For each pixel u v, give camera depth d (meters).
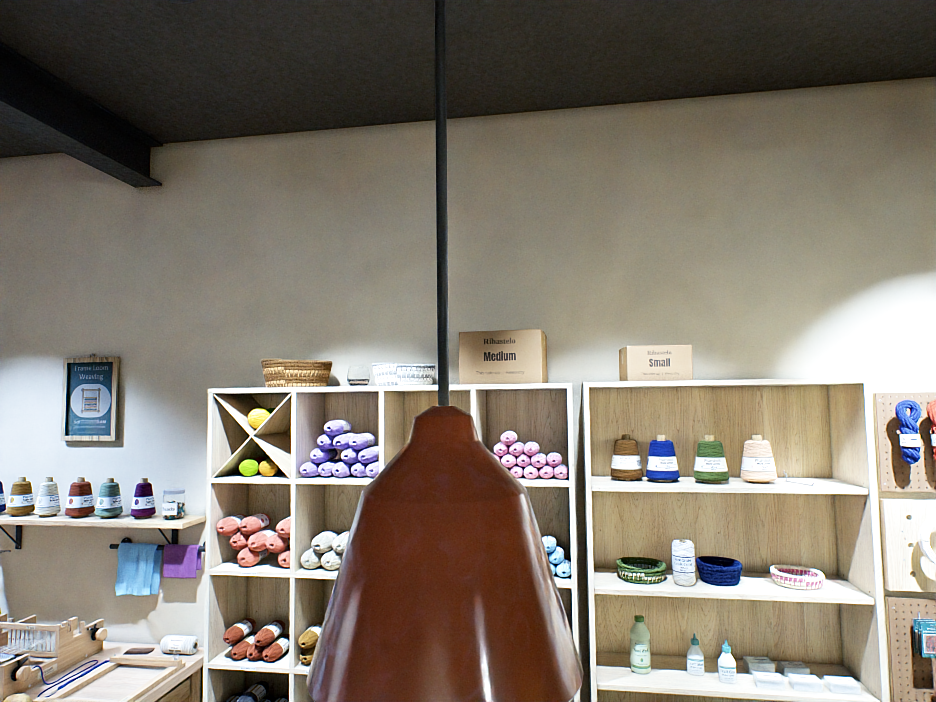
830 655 2.275
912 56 2.222
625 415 2.454
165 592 2.735
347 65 2.238
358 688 0.514
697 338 2.440
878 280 2.347
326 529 2.623
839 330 2.357
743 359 2.407
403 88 2.407
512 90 2.433
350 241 2.707
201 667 2.683
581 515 2.466
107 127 2.631
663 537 2.399
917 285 2.324
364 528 0.573
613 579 2.263
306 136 2.777
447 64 2.239
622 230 2.518
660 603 2.384
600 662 2.307
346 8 1.913
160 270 2.850
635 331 2.481
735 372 2.408
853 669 2.181
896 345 2.321
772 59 2.231
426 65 2.244
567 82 2.376
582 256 2.537
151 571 2.665
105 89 2.388
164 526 2.559
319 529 2.570
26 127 2.259
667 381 2.156
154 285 2.850
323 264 2.721
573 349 2.517
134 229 2.887
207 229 2.825
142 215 2.885
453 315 2.609
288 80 2.337
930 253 2.324
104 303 2.886
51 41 2.069
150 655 2.599
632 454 2.294
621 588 2.155
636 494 2.427
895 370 2.316
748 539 2.348
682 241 2.476
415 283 2.646
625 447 2.300
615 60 2.225
